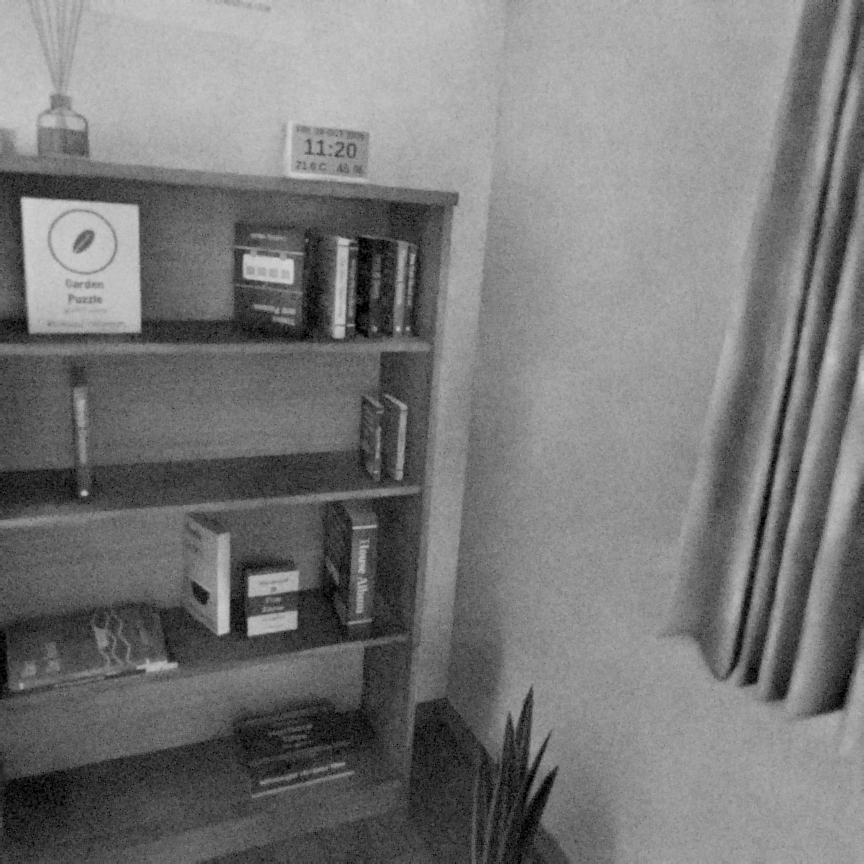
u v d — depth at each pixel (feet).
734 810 3.879
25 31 4.339
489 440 5.915
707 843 4.057
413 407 5.187
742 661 3.124
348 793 5.516
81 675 4.550
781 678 3.073
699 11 3.833
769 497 3.090
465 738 6.478
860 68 2.572
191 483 4.885
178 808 5.256
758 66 3.534
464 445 6.224
